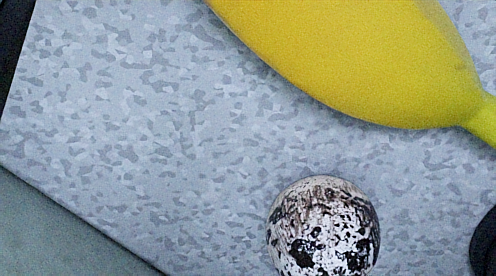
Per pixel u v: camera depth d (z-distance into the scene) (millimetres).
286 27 152
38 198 218
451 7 188
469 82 172
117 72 194
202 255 232
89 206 218
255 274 237
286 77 162
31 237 208
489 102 183
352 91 163
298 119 205
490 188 222
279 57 157
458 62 168
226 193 218
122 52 191
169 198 218
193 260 232
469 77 172
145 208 220
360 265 195
